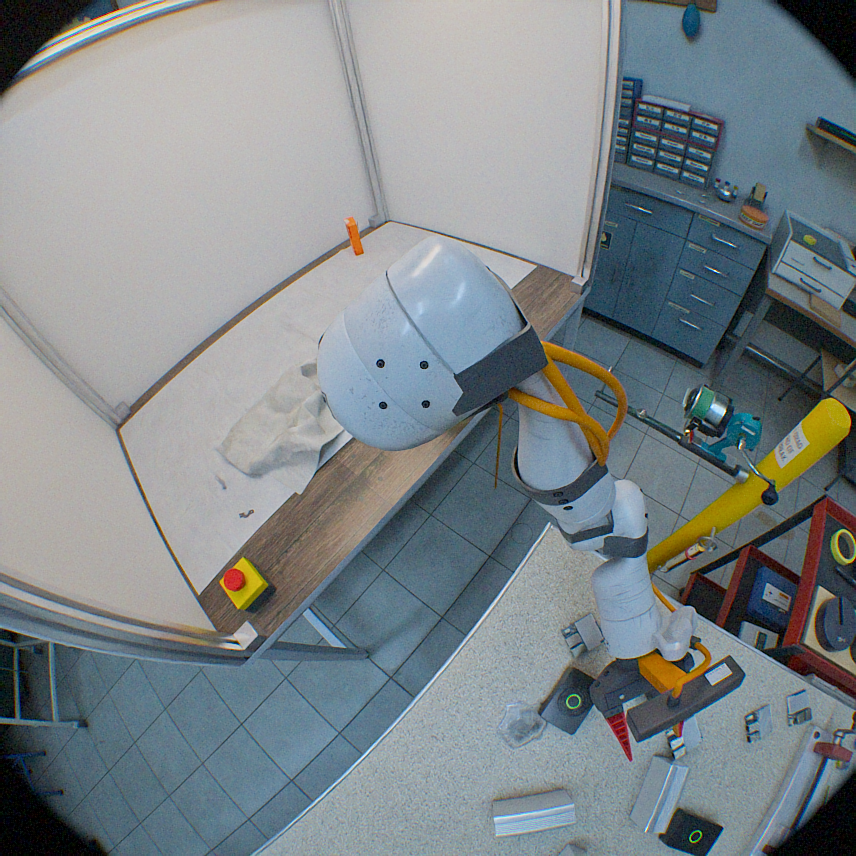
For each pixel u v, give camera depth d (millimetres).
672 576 1222
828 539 507
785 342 1539
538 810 325
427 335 157
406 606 1307
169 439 842
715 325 1481
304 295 1114
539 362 168
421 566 1392
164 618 445
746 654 435
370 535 668
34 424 444
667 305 1611
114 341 817
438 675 514
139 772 871
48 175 449
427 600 1313
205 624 546
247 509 704
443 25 623
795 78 643
